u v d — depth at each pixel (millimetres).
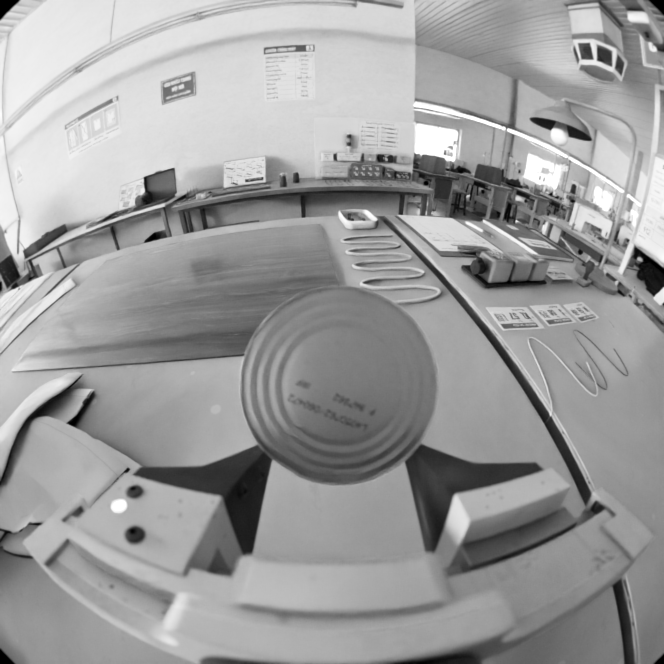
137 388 267
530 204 4009
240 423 243
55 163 1480
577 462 183
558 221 1870
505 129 3709
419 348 100
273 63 1585
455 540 52
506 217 4512
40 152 1262
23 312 433
